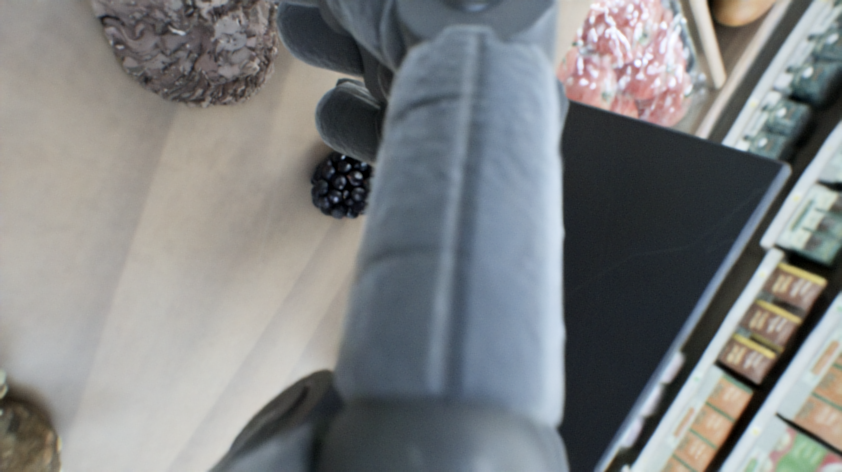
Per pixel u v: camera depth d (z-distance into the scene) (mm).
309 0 73
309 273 182
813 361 2137
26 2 108
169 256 148
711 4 637
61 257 131
